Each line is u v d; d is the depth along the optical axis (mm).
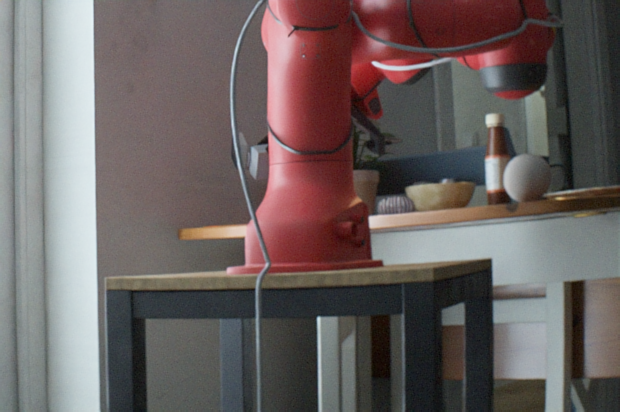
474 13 1451
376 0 1490
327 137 1423
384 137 2045
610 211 1689
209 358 2007
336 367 1658
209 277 1296
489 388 1439
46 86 2056
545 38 1544
